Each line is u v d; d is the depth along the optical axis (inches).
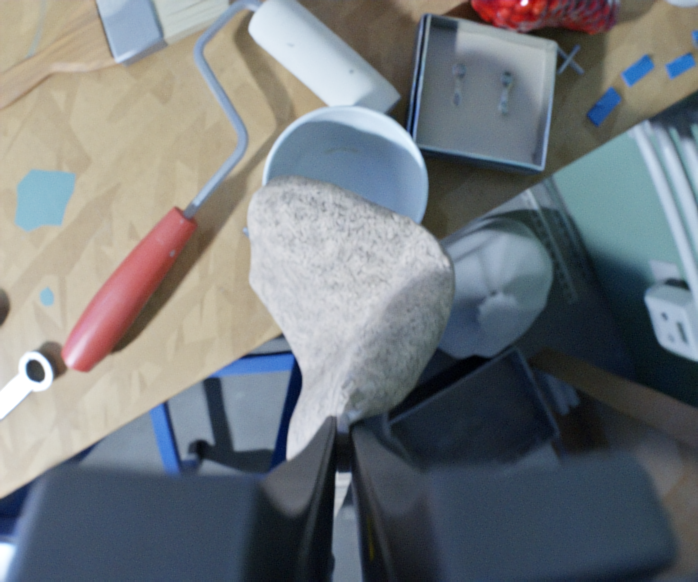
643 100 11.48
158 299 11.52
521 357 40.45
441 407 44.50
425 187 8.90
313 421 7.01
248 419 45.02
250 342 11.88
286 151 9.30
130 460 45.00
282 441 21.43
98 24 9.65
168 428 36.25
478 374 43.97
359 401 4.96
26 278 11.13
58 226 10.98
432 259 7.73
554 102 11.34
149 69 10.49
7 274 11.06
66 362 10.53
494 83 10.49
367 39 10.77
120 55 9.78
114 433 44.36
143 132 10.76
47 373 11.23
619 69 11.28
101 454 44.68
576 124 11.48
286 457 19.88
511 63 10.40
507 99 10.57
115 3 9.52
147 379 11.86
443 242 43.34
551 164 11.63
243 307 11.71
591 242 42.81
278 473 3.37
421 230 7.94
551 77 9.99
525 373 41.66
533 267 36.19
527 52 10.35
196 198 10.42
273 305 10.97
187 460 41.39
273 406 44.96
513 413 45.16
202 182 11.10
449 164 11.46
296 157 10.18
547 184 42.63
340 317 9.35
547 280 38.44
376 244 8.18
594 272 44.98
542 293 37.06
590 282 45.13
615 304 44.33
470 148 10.79
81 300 11.36
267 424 45.25
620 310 43.86
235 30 10.49
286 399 26.61
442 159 11.02
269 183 8.53
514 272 35.32
